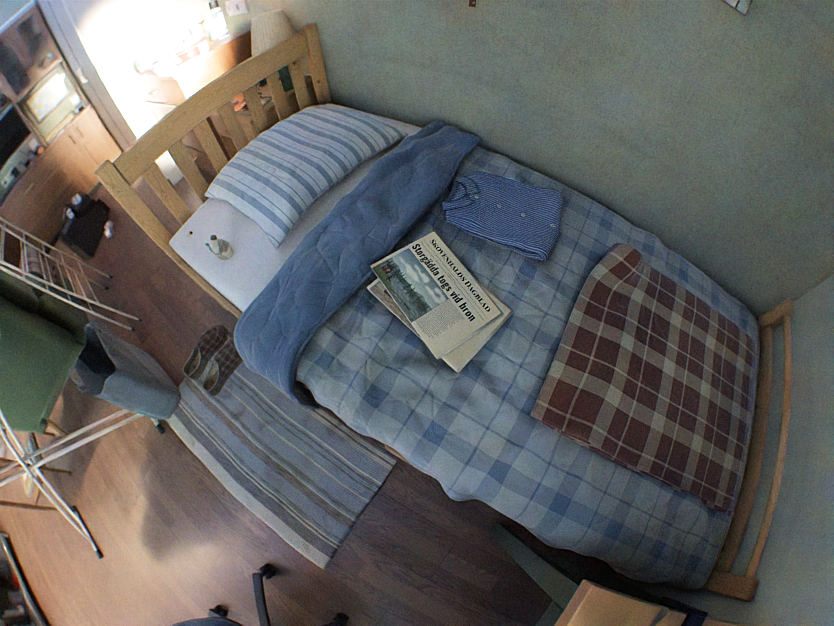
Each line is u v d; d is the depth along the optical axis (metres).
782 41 0.209
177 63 0.828
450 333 0.668
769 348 0.672
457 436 0.604
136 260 1.443
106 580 0.704
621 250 0.703
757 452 0.554
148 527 0.879
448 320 0.679
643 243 0.815
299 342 0.645
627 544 0.500
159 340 1.239
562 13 0.517
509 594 0.871
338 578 0.890
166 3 0.818
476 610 0.847
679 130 0.586
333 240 0.727
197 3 0.848
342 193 0.894
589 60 0.590
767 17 0.196
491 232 0.763
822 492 0.285
